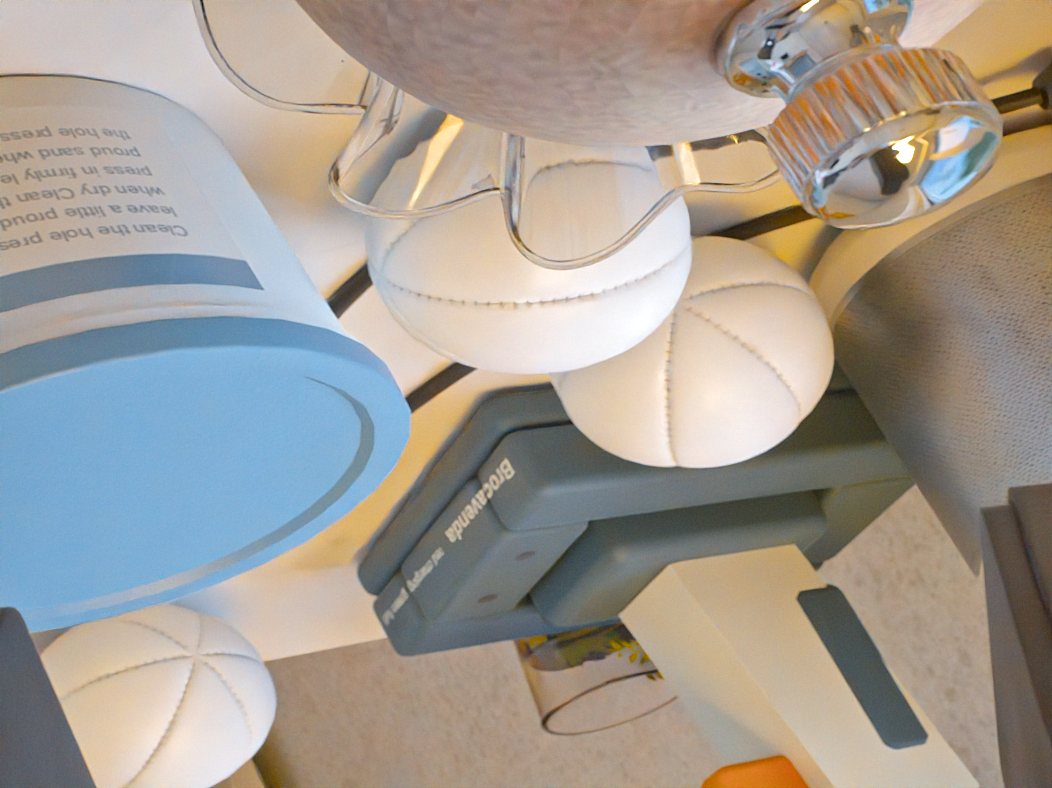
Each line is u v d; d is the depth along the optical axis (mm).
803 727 680
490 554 673
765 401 579
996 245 598
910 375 613
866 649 703
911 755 688
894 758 686
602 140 189
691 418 577
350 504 516
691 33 172
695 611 693
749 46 171
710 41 173
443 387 639
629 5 168
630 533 684
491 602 707
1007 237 599
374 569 726
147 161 460
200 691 682
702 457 591
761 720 687
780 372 578
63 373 422
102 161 454
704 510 699
